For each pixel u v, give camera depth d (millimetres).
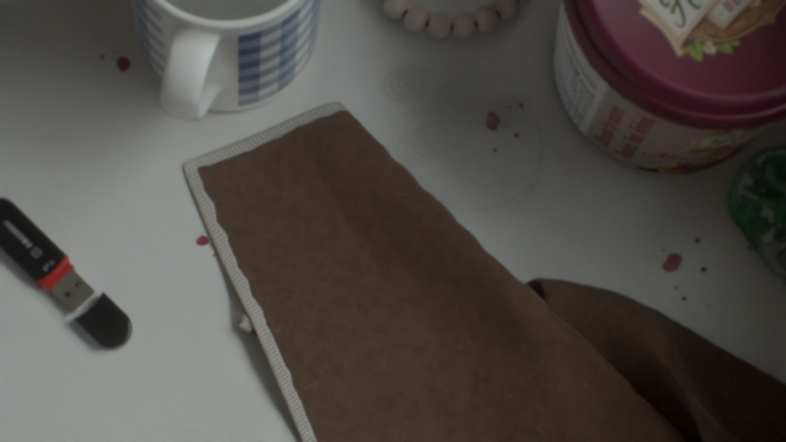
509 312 876
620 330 881
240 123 909
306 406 881
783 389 890
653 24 806
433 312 888
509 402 877
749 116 806
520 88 918
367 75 916
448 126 914
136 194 901
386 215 890
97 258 895
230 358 890
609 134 882
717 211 912
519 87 918
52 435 880
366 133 900
